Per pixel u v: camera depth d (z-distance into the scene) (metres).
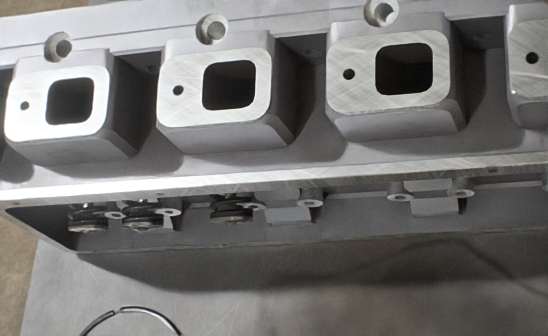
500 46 0.726
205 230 0.898
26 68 0.773
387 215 0.858
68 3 2.381
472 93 0.724
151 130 0.785
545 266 0.814
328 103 0.699
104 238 0.923
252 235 0.885
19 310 2.025
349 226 0.864
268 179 0.743
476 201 0.841
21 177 0.804
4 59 0.783
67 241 0.920
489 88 0.721
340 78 0.699
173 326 0.875
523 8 0.679
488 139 0.711
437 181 0.808
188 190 0.765
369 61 0.697
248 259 0.888
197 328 0.871
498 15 0.685
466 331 0.807
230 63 0.730
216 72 0.740
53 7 2.389
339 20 0.714
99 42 0.763
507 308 0.806
